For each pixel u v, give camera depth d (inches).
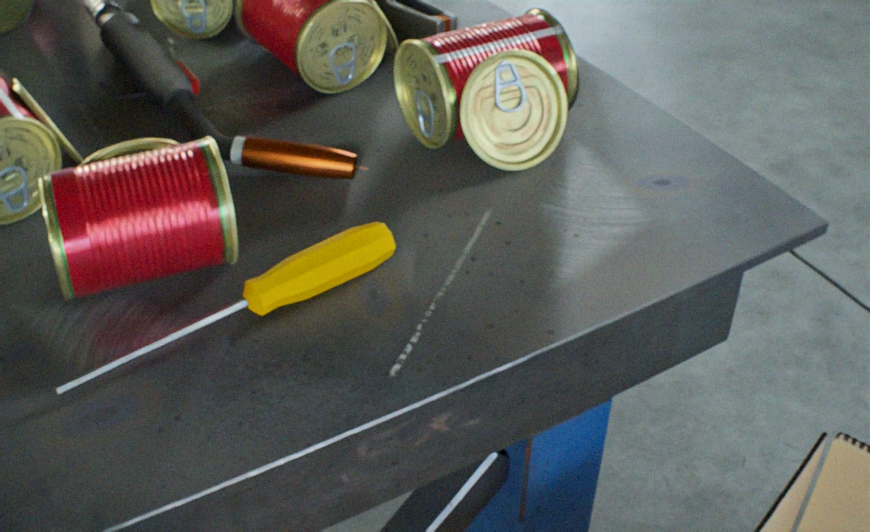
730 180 30.96
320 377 24.20
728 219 29.34
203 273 27.22
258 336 25.30
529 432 29.53
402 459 27.05
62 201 24.16
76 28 39.71
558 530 33.77
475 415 27.68
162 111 33.15
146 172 25.02
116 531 20.61
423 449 27.29
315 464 25.30
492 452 29.09
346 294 26.58
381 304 26.28
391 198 29.98
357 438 23.07
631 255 27.95
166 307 26.12
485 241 28.39
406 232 28.69
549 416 29.62
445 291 26.70
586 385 29.77
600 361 29.48
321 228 28.81
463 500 31.14
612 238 28.55
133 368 24.33
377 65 36.56
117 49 35.58
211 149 25.76
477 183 30.62
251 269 27.36
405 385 24.02
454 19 37.09
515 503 31.98
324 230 28.74
